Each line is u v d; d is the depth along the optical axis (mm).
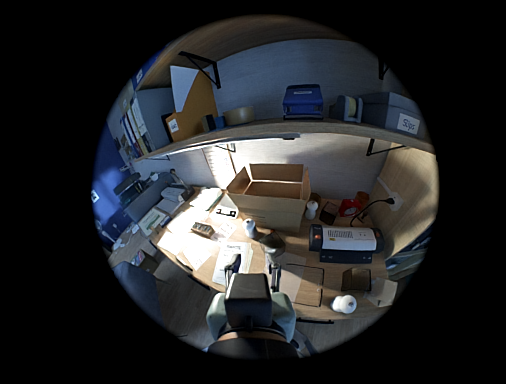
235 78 381
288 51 264
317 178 600
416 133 130
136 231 1519
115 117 711
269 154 595
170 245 481
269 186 629
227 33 161
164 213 706
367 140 388
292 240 470
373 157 420
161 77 263
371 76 217
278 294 58
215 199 734
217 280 350
